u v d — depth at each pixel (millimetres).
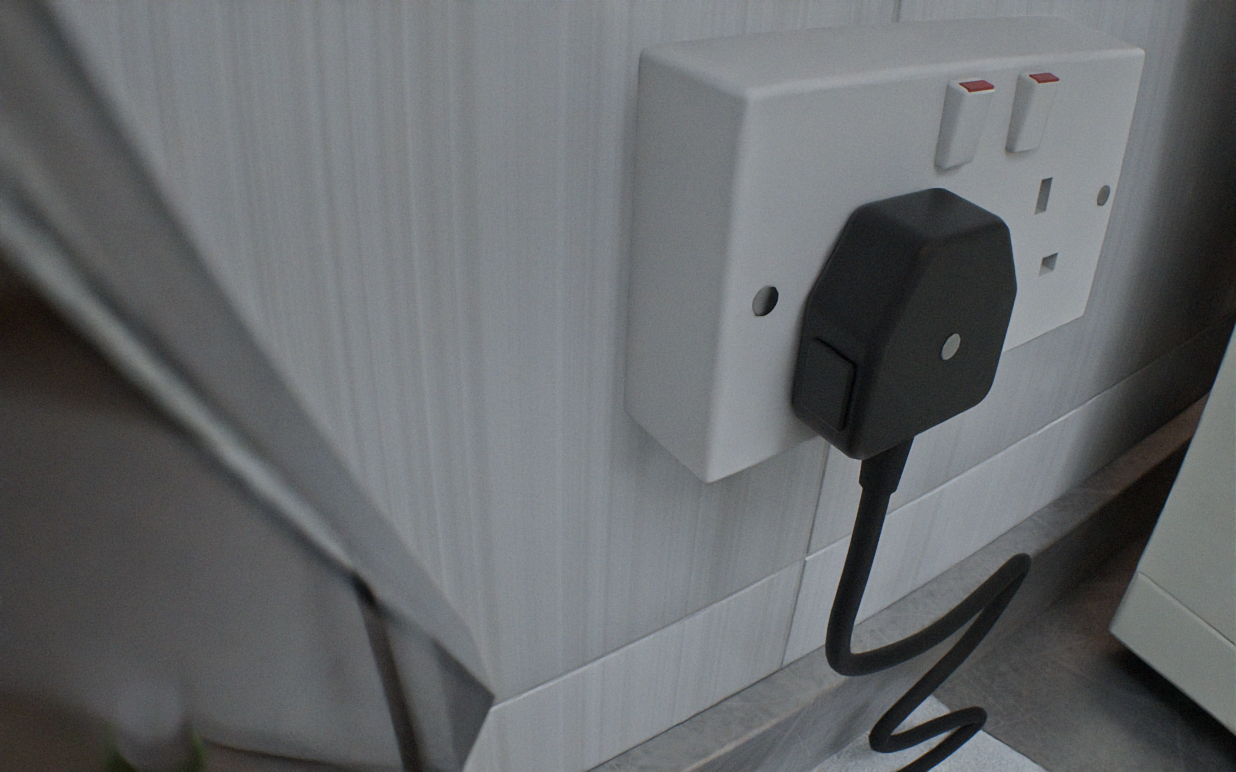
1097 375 388
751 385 203
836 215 192
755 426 210
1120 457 451
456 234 183
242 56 143
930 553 371
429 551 219
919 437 319
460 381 201
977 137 200
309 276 170
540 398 216
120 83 133
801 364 203
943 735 380
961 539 382
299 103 153
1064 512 417
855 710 361
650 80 185
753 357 199
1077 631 435
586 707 287
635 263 209
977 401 218
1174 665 374
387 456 200
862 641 355
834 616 253
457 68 166
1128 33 281
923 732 350
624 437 237
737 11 193
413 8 155
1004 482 380
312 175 161
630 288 214
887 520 335
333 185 164
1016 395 348
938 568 383
